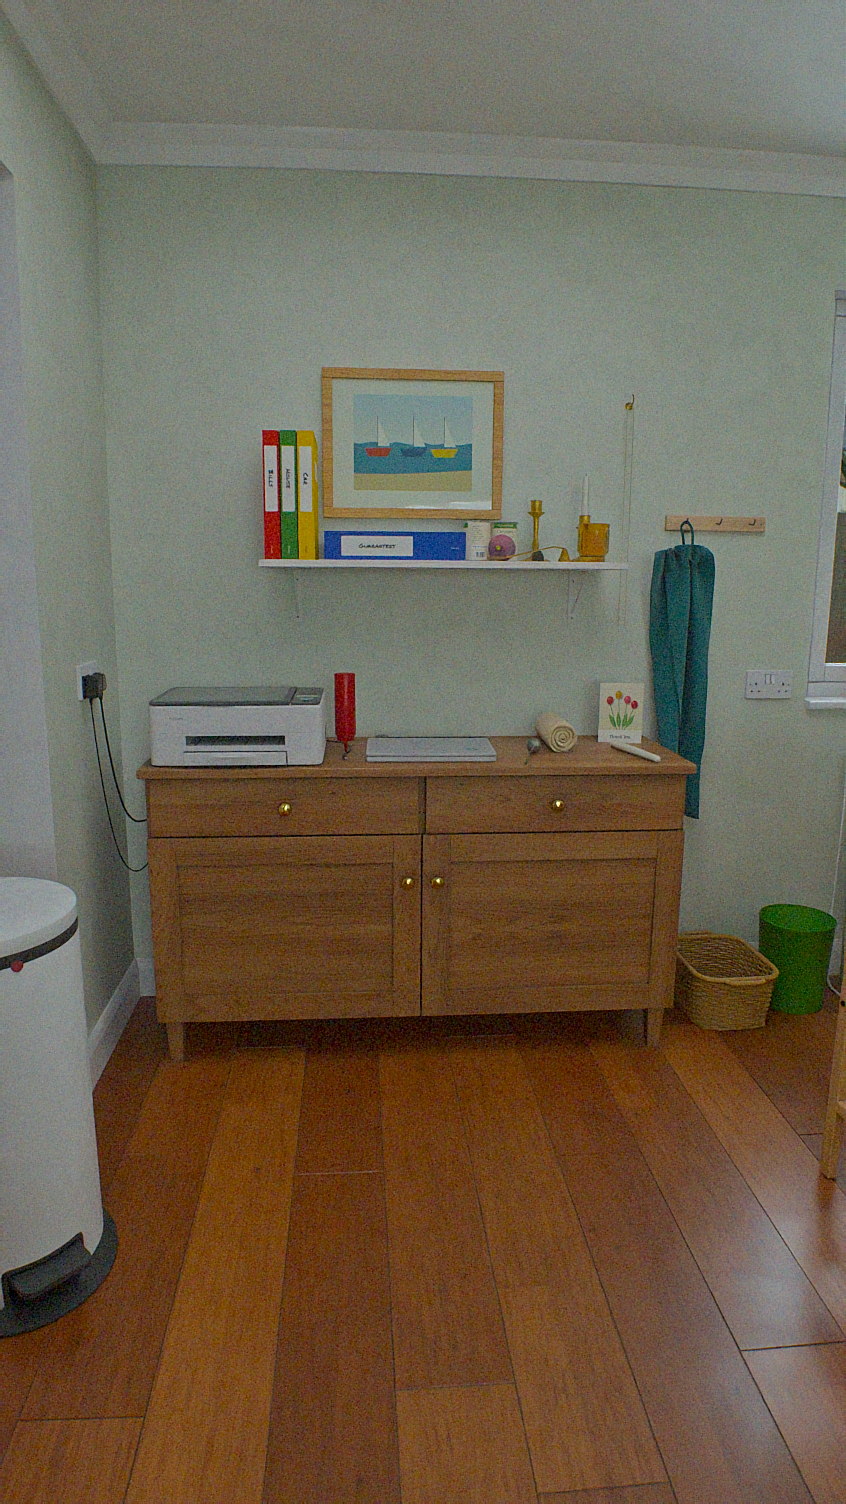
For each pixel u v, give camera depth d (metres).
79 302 2.152
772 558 2.596
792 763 2.720
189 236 2.314
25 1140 1.457
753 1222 1.738
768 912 2.726
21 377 1.790
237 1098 2.158
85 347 2.205
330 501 2.449
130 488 2.423
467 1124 2.063
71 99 1.982
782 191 2.392
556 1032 2.490
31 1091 1.454
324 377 2.389
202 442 2.415
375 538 2.243
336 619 2.533
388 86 2.029
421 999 2.309
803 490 2.565
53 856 1.981
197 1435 1.284
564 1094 2.187
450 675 2.588
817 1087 2.212
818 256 2.445
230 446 2.423
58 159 1.980
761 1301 1.539
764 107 2.090
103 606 2.374
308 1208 1.778
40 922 1.452
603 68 1.942
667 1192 1.828
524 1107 2.132
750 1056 2.361
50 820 1.965
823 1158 1.874
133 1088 2.193
